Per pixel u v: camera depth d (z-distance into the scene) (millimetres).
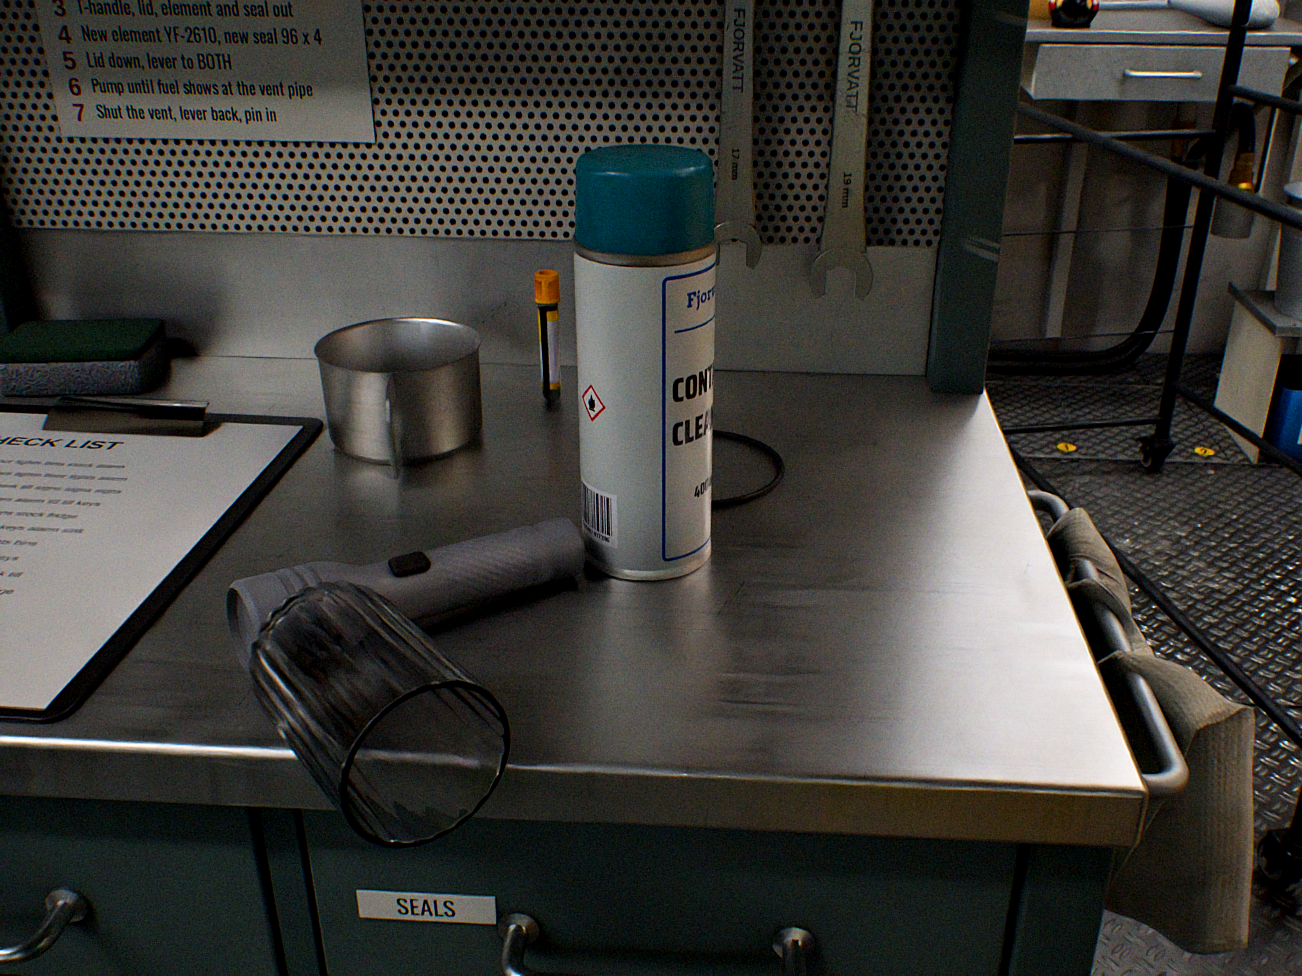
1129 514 2593
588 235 568
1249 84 2490
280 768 514
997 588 629
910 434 798
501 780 509
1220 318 3401
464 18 799
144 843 555
